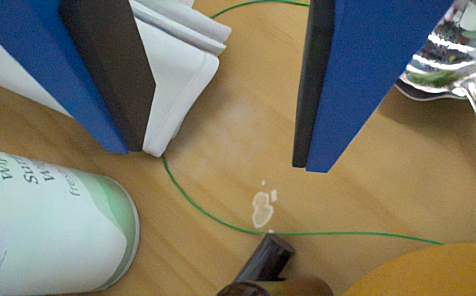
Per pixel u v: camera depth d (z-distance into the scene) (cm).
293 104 41.9
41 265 35.5
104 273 42.3
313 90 5.6
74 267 38.6
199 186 43.8
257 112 43.0
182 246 43.3
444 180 36.0
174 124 42.1
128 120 6.8
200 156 44.4
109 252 41.6
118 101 6.4
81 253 38.6
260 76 43.6
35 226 34.3
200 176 44.0
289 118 41.8
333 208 38.9
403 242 36.3
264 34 44.2
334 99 5.3
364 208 37.9
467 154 35.7
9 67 38.6
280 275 39.5
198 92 40.9
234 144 43.3
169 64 39.6
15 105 54.9
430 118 37.3
